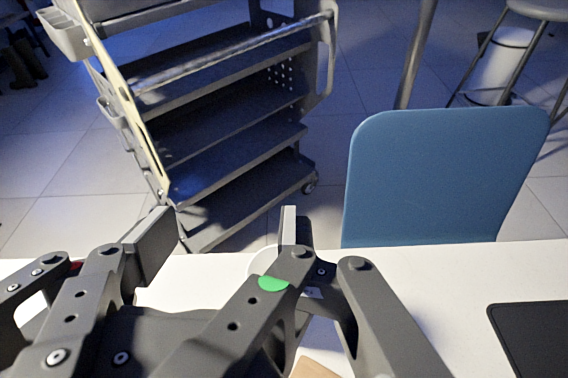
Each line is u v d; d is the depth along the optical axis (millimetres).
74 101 2420
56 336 65
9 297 84
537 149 585
